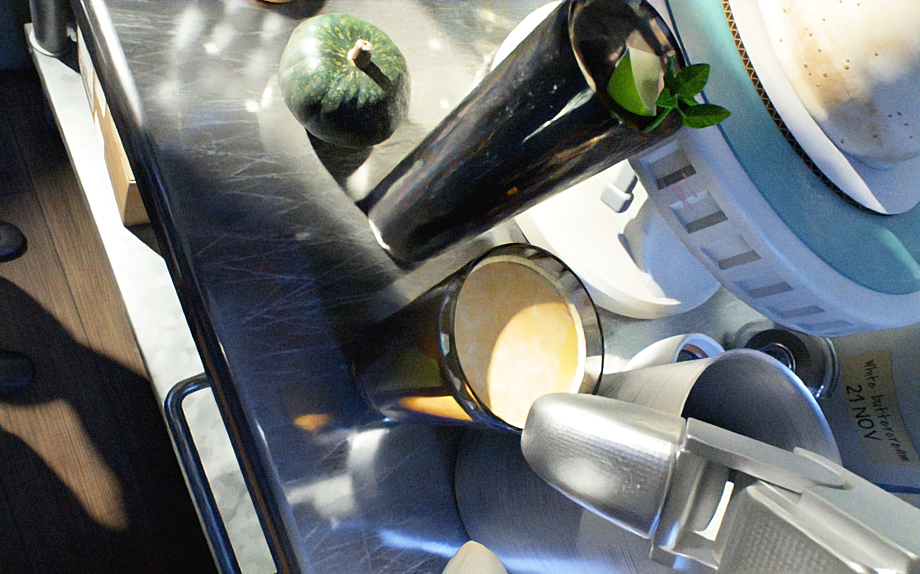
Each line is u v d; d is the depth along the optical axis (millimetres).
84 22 299
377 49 306
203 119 301
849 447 484
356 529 292
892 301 291
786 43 274
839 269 269
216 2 319
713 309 480
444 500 320
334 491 291
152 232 866
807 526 90
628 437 114
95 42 291
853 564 82
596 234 390
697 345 383
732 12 266
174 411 340
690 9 254
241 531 835
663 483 109
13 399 980
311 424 293
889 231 305
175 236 283
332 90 291
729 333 484
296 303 303
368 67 300
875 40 249
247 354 285
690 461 109
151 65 293
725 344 478
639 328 430
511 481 278
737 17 267
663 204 265
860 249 284
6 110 1072
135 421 1062
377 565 293
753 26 273
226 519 829
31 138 1081
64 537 972
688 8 254
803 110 279
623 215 397
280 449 282
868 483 106
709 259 271
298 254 310
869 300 279
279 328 296
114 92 289
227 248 292
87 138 851
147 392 1082
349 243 326
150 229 866
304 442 289
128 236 848
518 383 230
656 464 110
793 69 276
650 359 371
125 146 306
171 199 284
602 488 115
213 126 302
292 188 317
